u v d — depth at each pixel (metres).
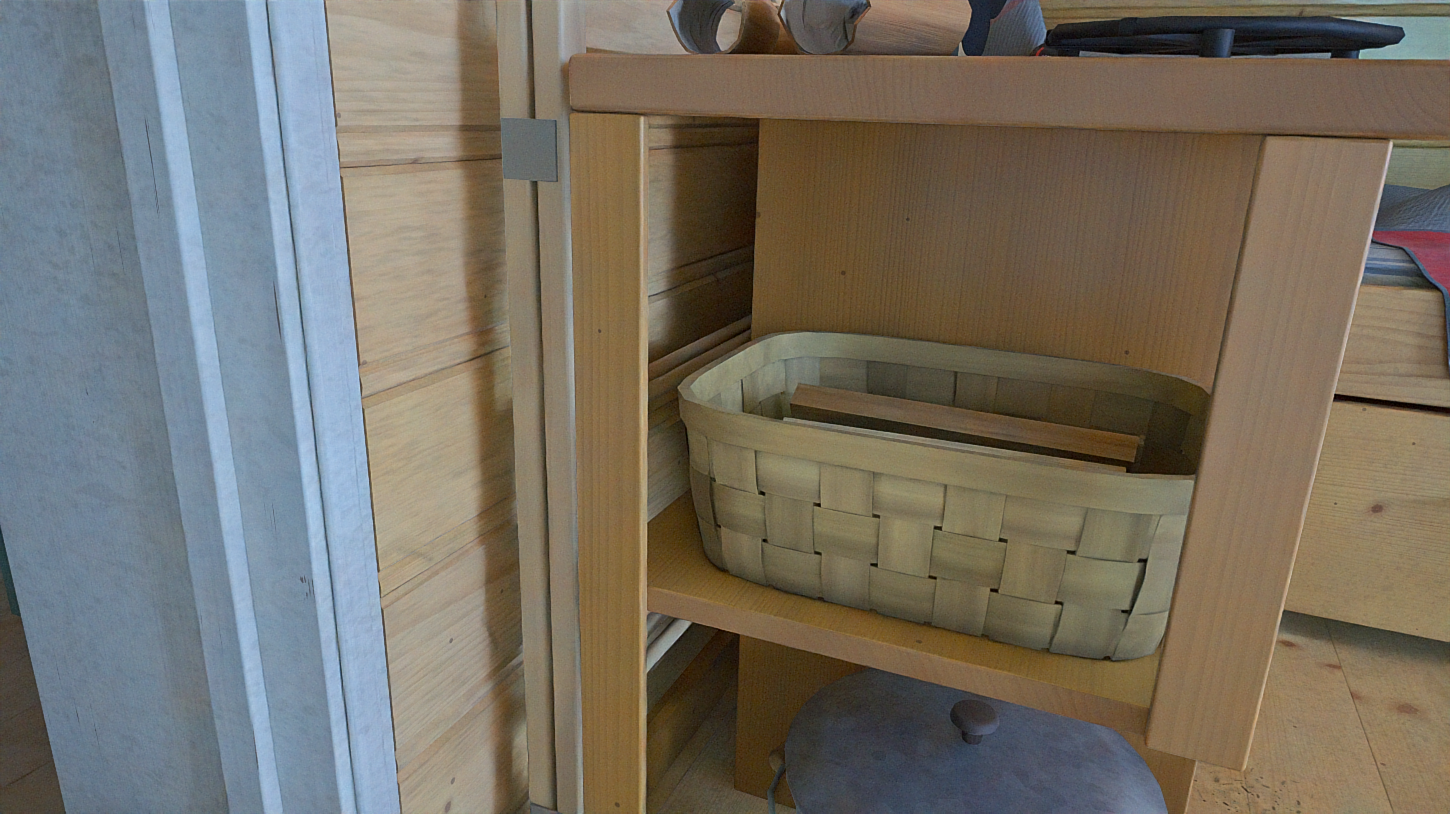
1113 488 0.411
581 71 0.432
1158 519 0.415
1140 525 0.416
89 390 0.470
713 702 0.943
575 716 0.566
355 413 0.449
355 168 0.434
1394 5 1.640
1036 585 0.442
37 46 0.417
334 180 0.417
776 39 0.503
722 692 0.964
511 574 0.596
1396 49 1.653
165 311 0.415
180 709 0.514
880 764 0.568
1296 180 0.333
